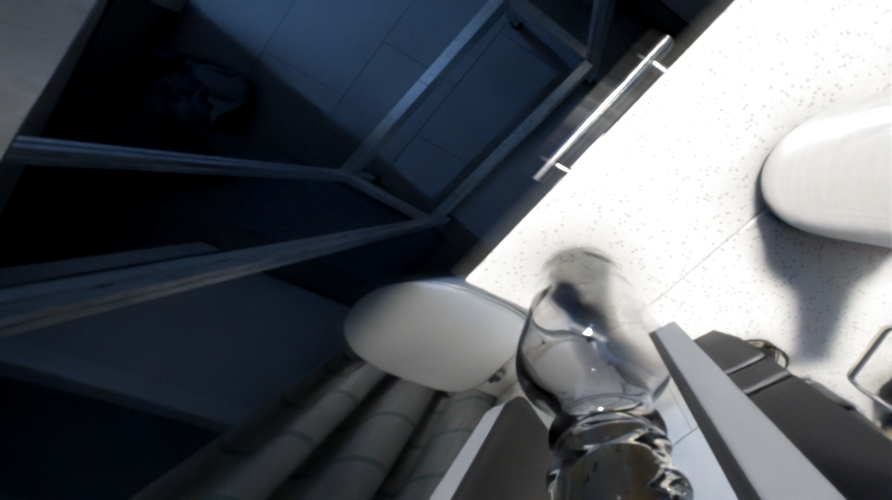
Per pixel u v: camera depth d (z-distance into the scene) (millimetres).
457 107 844
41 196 790
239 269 328
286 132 832
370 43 778
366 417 659
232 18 739
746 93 100
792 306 131
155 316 661
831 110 88
